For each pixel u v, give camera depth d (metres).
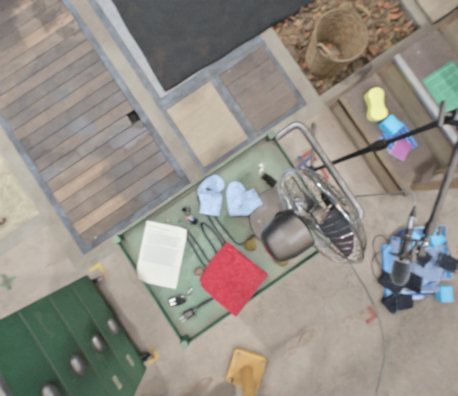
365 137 1.515
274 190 0.823
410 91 1.406
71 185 1.679
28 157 1.685
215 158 1.688
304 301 1.655
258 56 1.715
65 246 1.664
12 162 1.684
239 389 1.633
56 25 1.719
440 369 1.641
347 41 1.644
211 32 1.713
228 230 0.834
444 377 1.639
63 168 1.683
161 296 0.826
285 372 1.638
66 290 1.304
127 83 1.706
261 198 0.820
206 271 0.815
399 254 0.733
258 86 1.707
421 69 1.346
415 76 1.345
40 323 1.064
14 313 0.991
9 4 1.724
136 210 1.674
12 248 1.663
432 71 1.346
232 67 1.711
